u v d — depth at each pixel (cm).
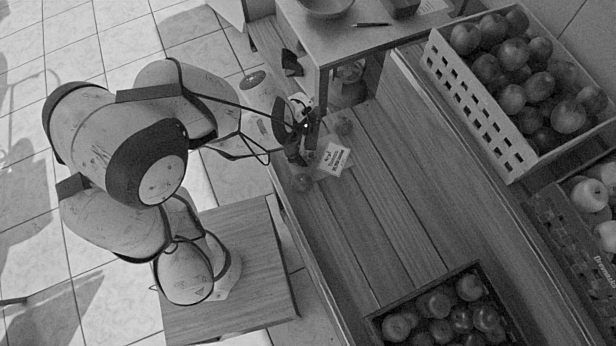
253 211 108.2
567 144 68.4
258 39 191.8
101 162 37.4
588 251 61.9
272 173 100.7
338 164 103.3
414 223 96.3
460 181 86.0
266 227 106.1
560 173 80.3
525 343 70.8
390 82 100.0
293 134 91.8
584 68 82.4
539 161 67.8
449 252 92.8
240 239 104.6
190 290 62.9
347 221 96.8
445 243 93.9
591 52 78.7
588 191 61.6
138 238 49.8
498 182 79.6
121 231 46.3
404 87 93.8
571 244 65.7
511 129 70.8
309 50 105.6
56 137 40.3
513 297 81.7
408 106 95.9
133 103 42.9
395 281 89.9
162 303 96.9
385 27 109.6
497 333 75.2
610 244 59.0
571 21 80.4
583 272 64.8
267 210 108.3
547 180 79.6
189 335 93.3
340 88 153.1
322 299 141.0
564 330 66.9
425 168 100.8
